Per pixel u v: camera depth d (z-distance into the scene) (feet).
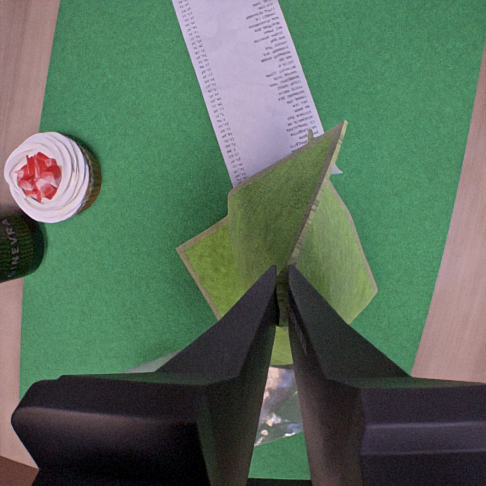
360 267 0.841
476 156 0.891
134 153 0.976
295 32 0.894
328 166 0.481
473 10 0.838
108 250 1.016
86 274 1.032
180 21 0.919
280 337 0.458
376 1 0.862
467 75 0.860
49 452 0.178
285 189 0.568
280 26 0.894
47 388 0.168
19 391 1.111
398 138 0.899
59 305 1.055
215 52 0.920
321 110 0.911
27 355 1.090
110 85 0.961
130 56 0.946
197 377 0.213
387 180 0.914
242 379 0.249
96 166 0.965
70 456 0.177
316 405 0.262
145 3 0.924
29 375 1.098
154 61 0.941
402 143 0.899
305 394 0.306
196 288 1.001
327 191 0.682
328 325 0.290
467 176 0.899
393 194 0.917
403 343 0.958
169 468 0.174
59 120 0.988
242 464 0.274
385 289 0.947
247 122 0.933
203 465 0.170
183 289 1.005
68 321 1.057
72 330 1.059
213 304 0.994
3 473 1.174
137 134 0.969
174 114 0.952
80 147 0.901
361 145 0.911
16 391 1.124
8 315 1.092
